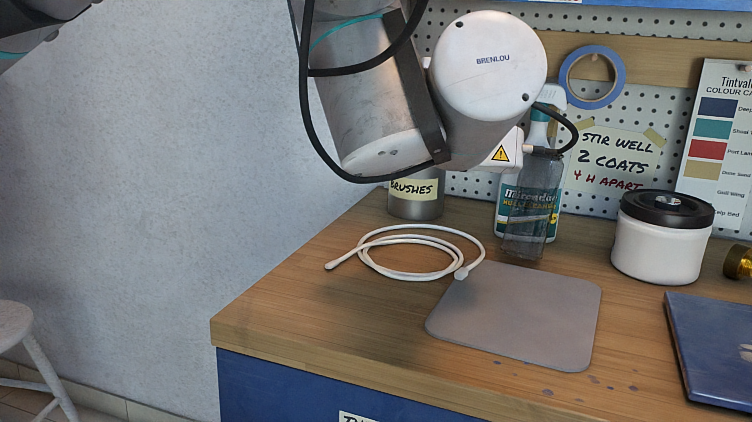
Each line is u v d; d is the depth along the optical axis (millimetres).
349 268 903
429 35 1156
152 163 1512
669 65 1009
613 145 1100
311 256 937
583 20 1052
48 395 1966
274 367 747
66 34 1478
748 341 714
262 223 1449
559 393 639
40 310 1862
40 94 1572
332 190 1350
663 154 1075
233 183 1442
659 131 1065
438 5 1132
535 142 971
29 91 1583
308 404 746
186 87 1402
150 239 1598
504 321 765
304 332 732
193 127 1431
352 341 717
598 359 701
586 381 660
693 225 849
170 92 1422
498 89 490
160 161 1501
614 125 1089
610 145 1102
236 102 1366
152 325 1703
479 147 577
